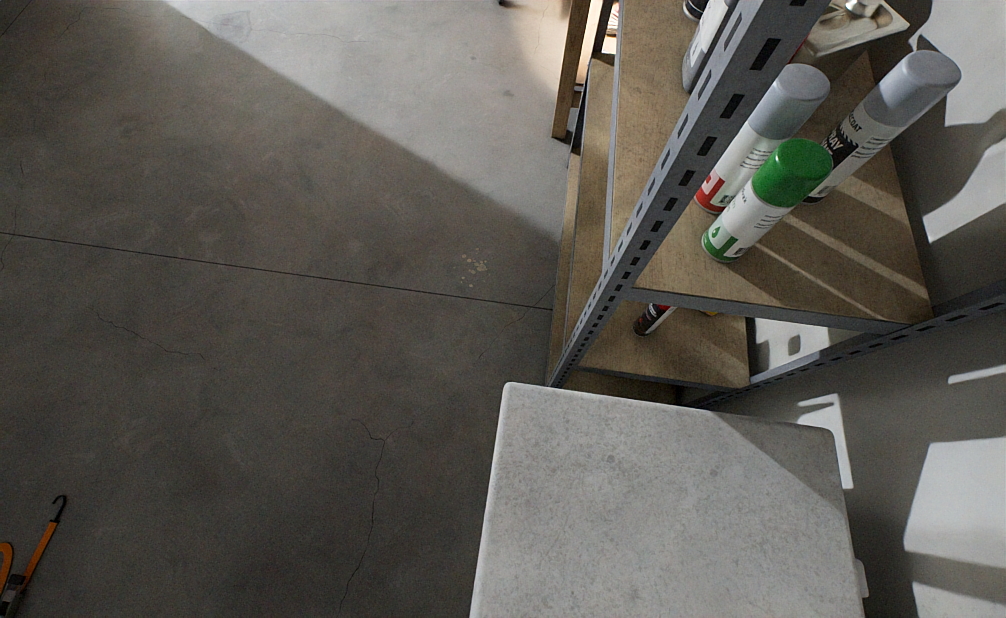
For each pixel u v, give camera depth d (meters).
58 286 1.650
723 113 0.305
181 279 1.665
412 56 2.155
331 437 1.438
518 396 0.639
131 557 1.302
